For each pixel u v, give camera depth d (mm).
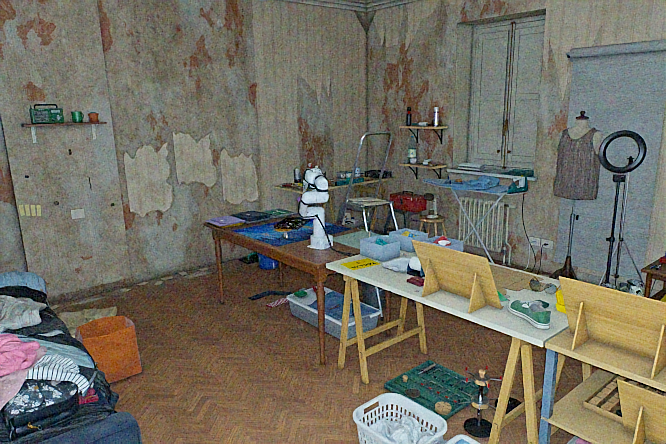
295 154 6039
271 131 5766
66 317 3535
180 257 5305
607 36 4275
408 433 2348
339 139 6446
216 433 2683
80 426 1785
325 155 6341
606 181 4458
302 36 5818
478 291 2341
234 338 3780
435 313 4146
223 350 3598
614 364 1851
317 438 2624
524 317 2243
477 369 3266
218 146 5370
